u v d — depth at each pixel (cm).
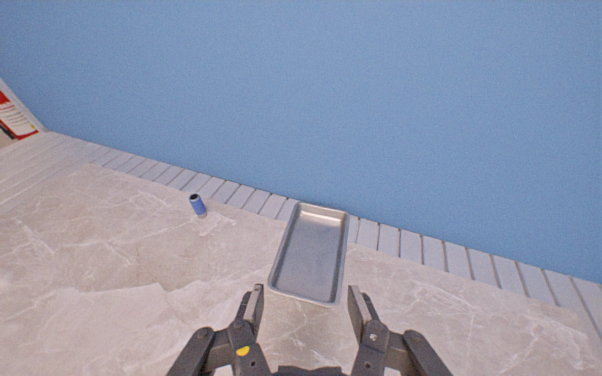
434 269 51.5
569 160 35.7
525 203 43.0
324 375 10.2
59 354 39.2
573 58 28.1
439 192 47.9
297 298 43.2
